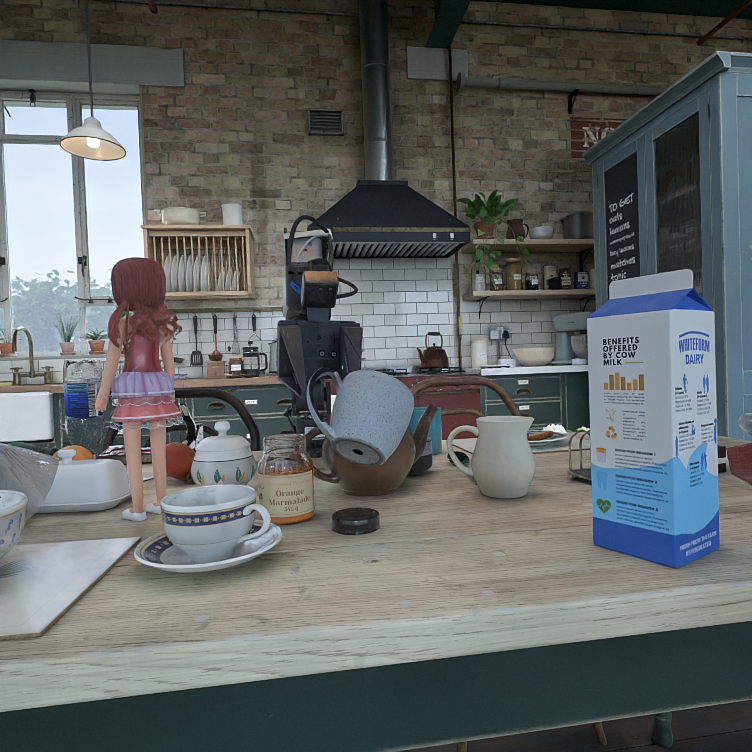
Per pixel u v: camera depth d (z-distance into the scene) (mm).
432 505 694
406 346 3709
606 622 410
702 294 2235
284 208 3588
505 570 471
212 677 367
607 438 507
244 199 3546
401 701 458
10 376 3336
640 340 476
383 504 708
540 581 445
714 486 497
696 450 478
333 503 723
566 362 3524
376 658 384
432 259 3727
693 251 2275
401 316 3701
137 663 360
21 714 413
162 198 3470
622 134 2696
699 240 2239
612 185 2831
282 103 3575
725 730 1319
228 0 3513
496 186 3806
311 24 3592
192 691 432
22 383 3347
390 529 599
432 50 3702
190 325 3492
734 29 4065
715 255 2145
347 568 489
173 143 3471
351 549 539
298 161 3594
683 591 421
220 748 436
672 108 2355
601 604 410
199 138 3495
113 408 2899
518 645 400
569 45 3871
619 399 495
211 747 435
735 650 506
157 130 3459
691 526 473
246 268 3503
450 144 3750
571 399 3295
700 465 482
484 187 3790
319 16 3600
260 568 497
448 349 3755
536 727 477
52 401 2854
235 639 370
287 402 3014
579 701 483
